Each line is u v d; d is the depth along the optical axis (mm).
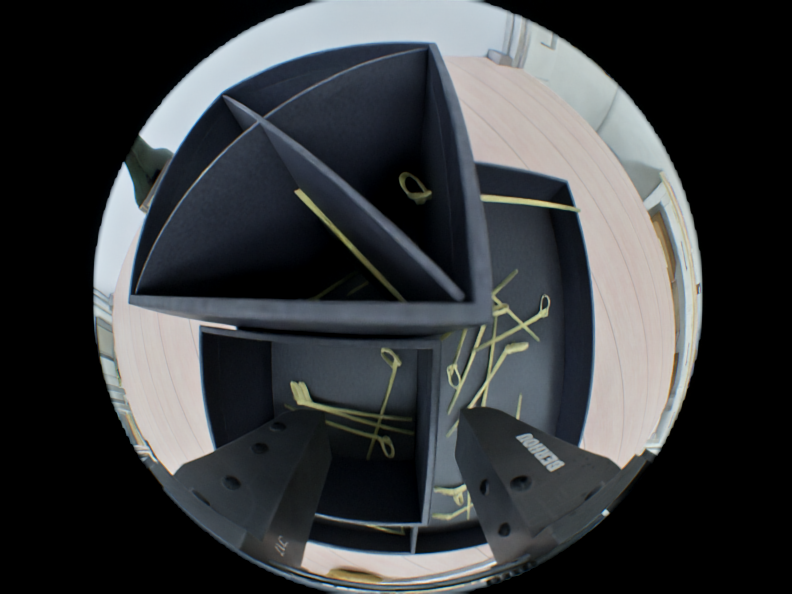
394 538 132
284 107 56
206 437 165
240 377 129
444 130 58
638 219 203
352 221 63
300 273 156
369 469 142
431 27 174
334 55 66
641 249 195
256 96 81
